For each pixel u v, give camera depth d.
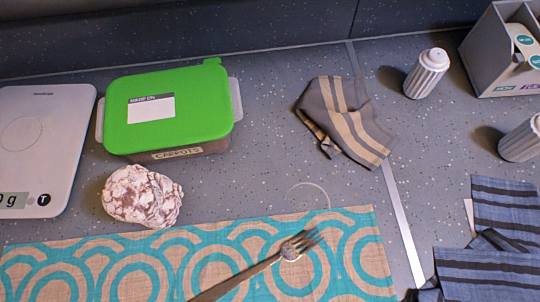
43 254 0.408
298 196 0.427
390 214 0.412
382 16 0.501
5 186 0.433
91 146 0.474
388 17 0.504
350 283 0.378
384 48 0.530
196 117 0.401
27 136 0.466
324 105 0.453
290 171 0.443
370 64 0.517
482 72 0.464
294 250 0.393
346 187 0.430
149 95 0.419
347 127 0.433
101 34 0.474
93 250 0.407
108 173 0.454
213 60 0.439
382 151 0.446
